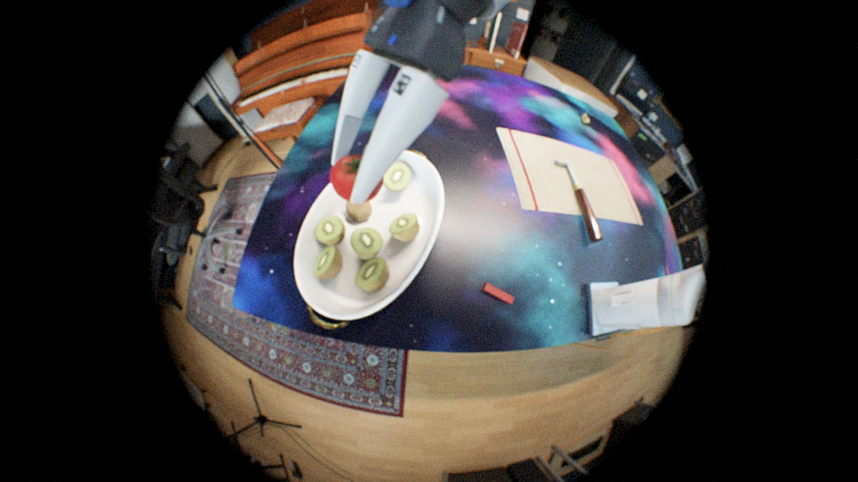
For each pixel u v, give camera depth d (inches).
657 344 32.97
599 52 25.43
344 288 10.59
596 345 35.92
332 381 32.23
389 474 23.30
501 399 32.23
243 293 10.67
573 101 25.32
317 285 9.80
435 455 26.53
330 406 29.96
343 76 30.87
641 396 25.68
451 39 2.38
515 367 35.00
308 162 15.35
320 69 31.48
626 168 18.79
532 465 20.96
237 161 55.99
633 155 21.25
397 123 3.51
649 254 13.43
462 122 18.00
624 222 14.67
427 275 12.02
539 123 19.44
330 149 15.97
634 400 25.92
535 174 15.59
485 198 14.35
